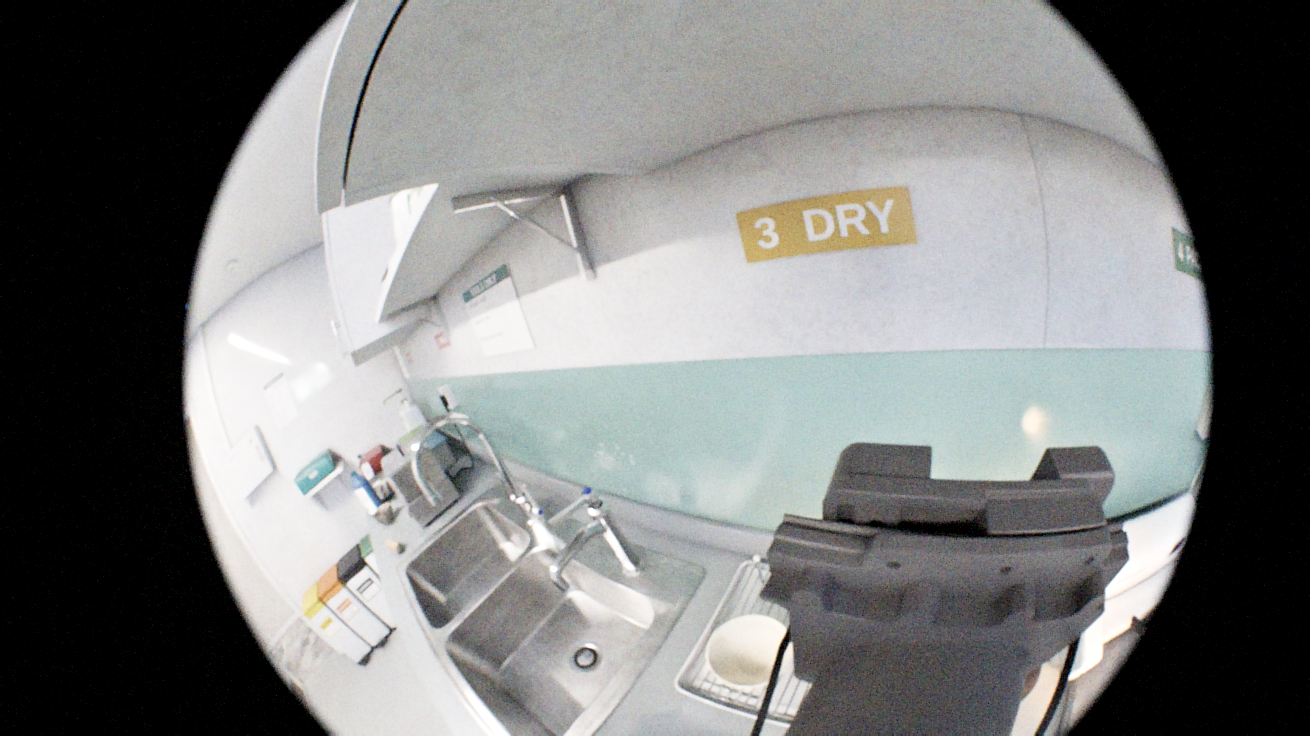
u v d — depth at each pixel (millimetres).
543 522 701
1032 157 122
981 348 231
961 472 285
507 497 826
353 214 488
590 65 91
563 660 476
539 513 660
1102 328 133
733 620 329
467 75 61
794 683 275
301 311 845
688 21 73
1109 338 129
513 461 889
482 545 796
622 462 574
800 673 68
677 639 384
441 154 107
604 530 471
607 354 468
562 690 401
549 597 615
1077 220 117
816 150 231
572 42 70
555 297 469
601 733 231
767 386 363
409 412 1374
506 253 484
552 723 318
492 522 835
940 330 248
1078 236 123
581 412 564
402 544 641
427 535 684
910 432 301
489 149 131
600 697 290
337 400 1130
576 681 426
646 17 66
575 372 520
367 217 538
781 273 303
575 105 124
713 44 94
